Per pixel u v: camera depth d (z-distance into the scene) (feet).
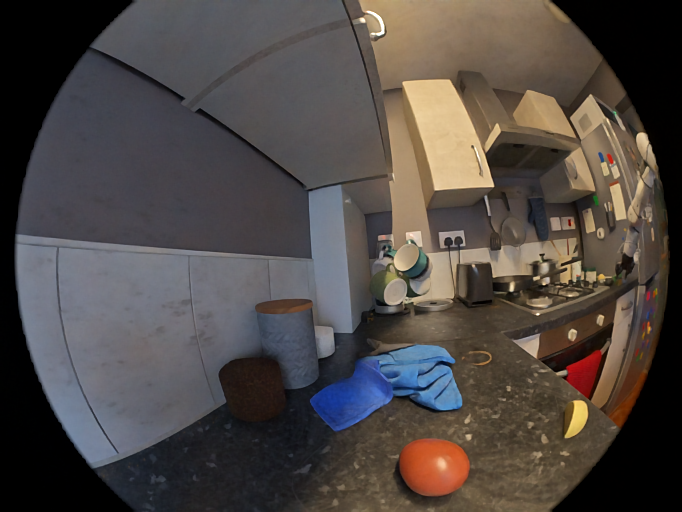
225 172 1.066
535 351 1.230
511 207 2.912
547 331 1.206
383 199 2.836
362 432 0.628
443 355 1.043
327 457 0.487
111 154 0.334
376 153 1.561
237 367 0.782
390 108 3.697
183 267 0.749
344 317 2.133
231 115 0.883
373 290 2.127
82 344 0.185
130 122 0.377
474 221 3.163
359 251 2.882
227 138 1.052
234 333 1.017
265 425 0.660
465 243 3.209
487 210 2.965
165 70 0.366
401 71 3.090
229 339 0.969
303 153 1.480
